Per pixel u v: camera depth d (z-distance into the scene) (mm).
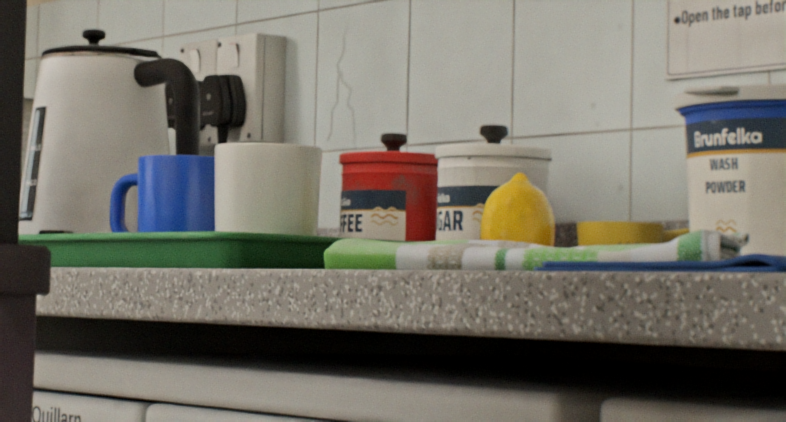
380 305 1047
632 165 1746
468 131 1925
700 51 1686
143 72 1905
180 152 1861
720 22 1670
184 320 1200
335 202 2088
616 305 909
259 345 1663
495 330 974
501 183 1697
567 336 934
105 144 1893
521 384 1124
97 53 1908
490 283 979
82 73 1907
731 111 1309
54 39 2598
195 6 2331
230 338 1647
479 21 1922
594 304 920
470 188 1703
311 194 1510
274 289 1125
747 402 978
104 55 1908
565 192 1811
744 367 1631
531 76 1858
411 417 1111
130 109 1906
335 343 1706
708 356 1663
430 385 1103
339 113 2093
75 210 1882
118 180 1719
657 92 1727
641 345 1725
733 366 1641
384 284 1045
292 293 1111
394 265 1174
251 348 1658
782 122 1288
